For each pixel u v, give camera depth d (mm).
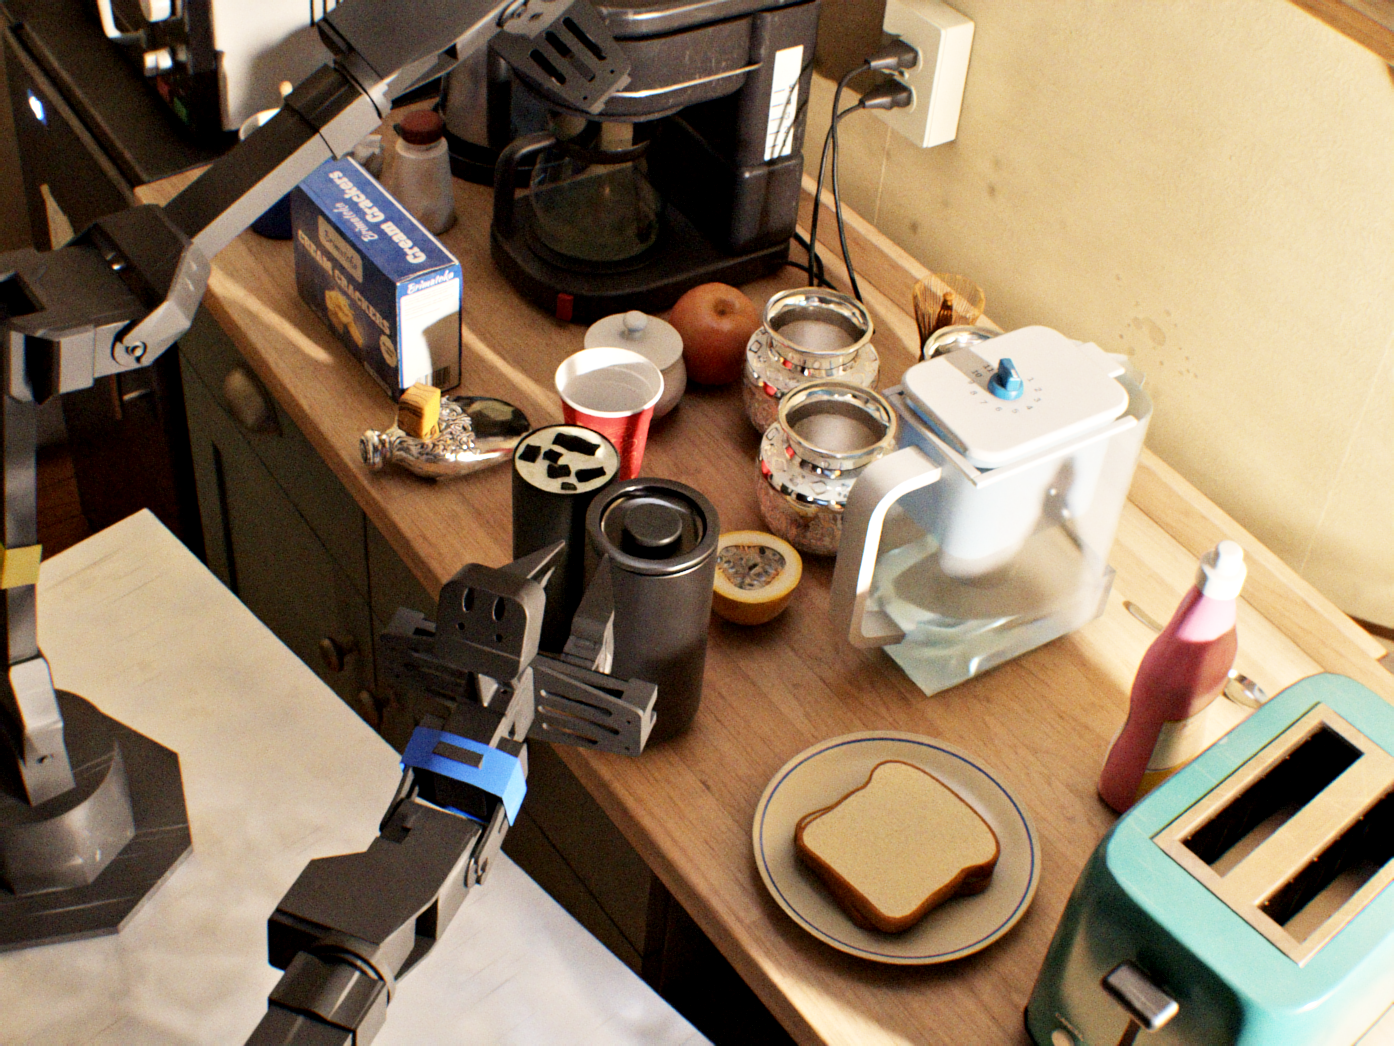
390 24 1055
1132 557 1428
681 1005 1399
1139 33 1344
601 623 999
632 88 1442
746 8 1448
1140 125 1379
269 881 1249
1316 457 1345
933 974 1133
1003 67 1485
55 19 2001
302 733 1350
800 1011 1109
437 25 1057
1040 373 1221
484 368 1545
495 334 1580
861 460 1340
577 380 1399
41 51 1959
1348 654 1322
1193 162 1347
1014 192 1531
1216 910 953
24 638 1122
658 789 1230
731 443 1495
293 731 1351
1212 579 1110
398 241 1458
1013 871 1181
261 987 1185
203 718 1352
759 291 1652
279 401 1545
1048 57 1436
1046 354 1237
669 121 1634
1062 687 1322
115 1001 1166
